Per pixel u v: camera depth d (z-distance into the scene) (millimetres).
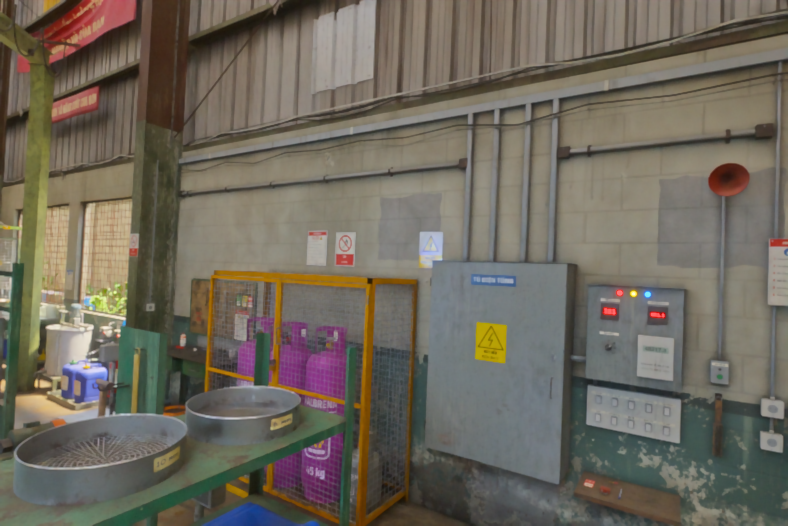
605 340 2584
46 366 5794
